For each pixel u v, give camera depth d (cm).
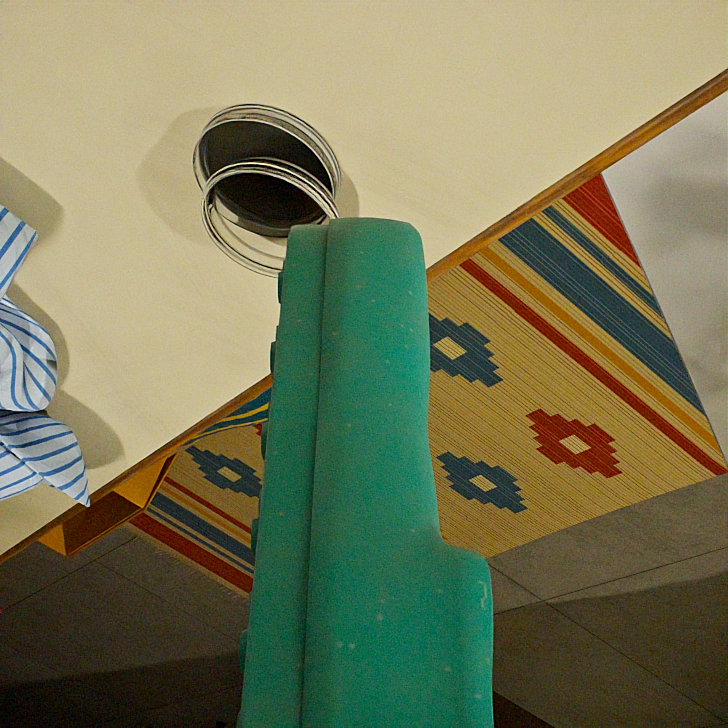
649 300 133.3
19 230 34.6
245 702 5.5
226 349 40.0
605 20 25.4
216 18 28.3
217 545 219.9
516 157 29.4
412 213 32.1
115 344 41.7
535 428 160.2
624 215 49.0
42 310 41.2
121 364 42.7
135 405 44.9
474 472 173.7
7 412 45.5
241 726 5.4
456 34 26.8
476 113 28.6
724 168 45.5
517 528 183.7
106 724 349.7
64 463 44.5
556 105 27.7
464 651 5.7
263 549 6.2
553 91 27.4
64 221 36.7
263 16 27.9
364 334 7.5
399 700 5.5
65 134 33.3
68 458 44.8
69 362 43.6
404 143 30.0
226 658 270.9
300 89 29.5
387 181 31.3
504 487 174.8
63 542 191.0
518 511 179.4
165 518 216.6
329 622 5.8
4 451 45.2
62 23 29.8
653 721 233.0
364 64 28.3
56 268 38.9
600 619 202.4
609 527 176.6
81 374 44.1
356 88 29.0
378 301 7.8
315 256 8.2
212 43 29.0
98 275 38.5
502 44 26.7
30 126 33.4
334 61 28.5
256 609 5.9
